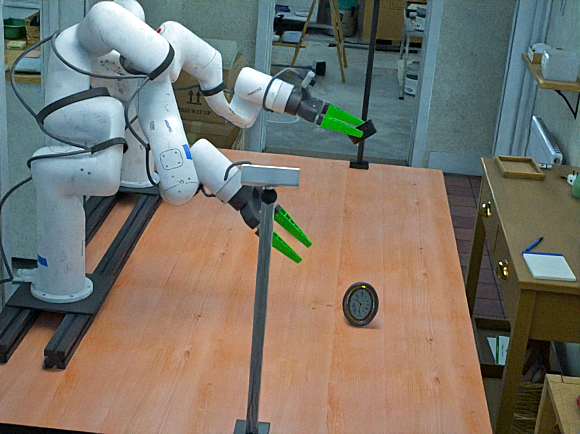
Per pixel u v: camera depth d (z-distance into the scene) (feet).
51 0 11.640
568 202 9.983
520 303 8.238
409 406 6.068
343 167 10.179
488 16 17.678
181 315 6.929
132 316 6.860
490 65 17.999
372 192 9.553
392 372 6.430
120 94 8.514
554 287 8.126
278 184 5.015
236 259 7.872
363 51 28.232
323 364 6.456
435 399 6.166
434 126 18.502
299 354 6.552
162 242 8.067
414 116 18.763
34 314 6.666
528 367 9.833
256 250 8.065
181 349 6.493
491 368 10.672
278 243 6.766
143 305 7.023
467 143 18.575
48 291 6.667
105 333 6.611
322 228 8.611
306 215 8.864
